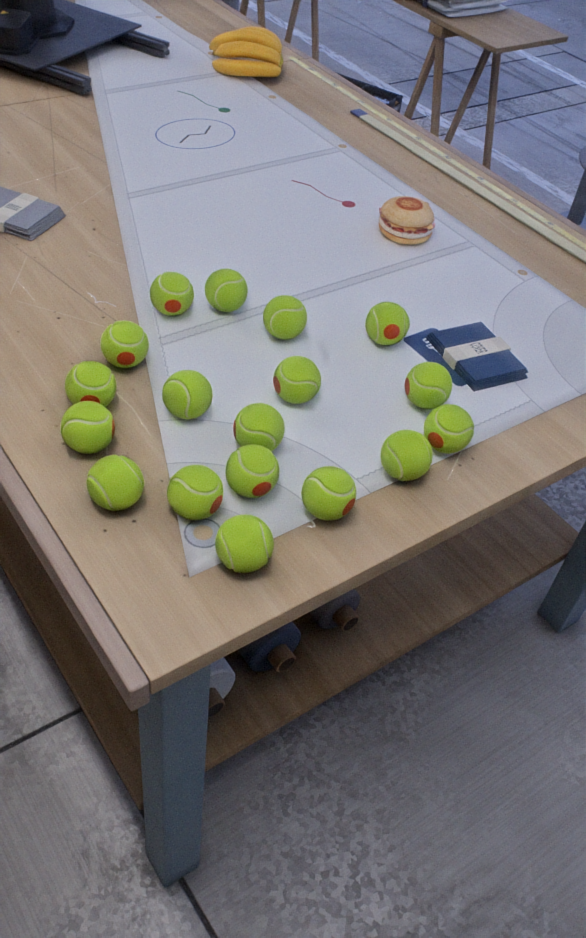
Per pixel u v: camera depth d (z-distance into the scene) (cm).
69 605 96.9
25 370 120.1
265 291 139.7
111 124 176.8
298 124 185.9
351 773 166.8
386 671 183.7
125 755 142.5
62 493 104.7
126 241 146.1
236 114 186.3
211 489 100.0
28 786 158.7
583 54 474.1
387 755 170.2
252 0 481.8
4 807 155.5
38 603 161.8
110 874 149.3
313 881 151.9
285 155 174.9
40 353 123.0
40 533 100.1
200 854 153.2
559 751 174.6
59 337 126.0
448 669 185.6
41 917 143.5
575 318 143.3
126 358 118.7
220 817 158.2
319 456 113.8
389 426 119.4
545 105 416.5
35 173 159.4
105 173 162.1
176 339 128.4
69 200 153.8
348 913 148.8
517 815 164.2
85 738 166.3
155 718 107.9
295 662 158.4
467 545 182.9
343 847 156.6
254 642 149.7
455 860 157.0
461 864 156.6
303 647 160.8
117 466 99.8
